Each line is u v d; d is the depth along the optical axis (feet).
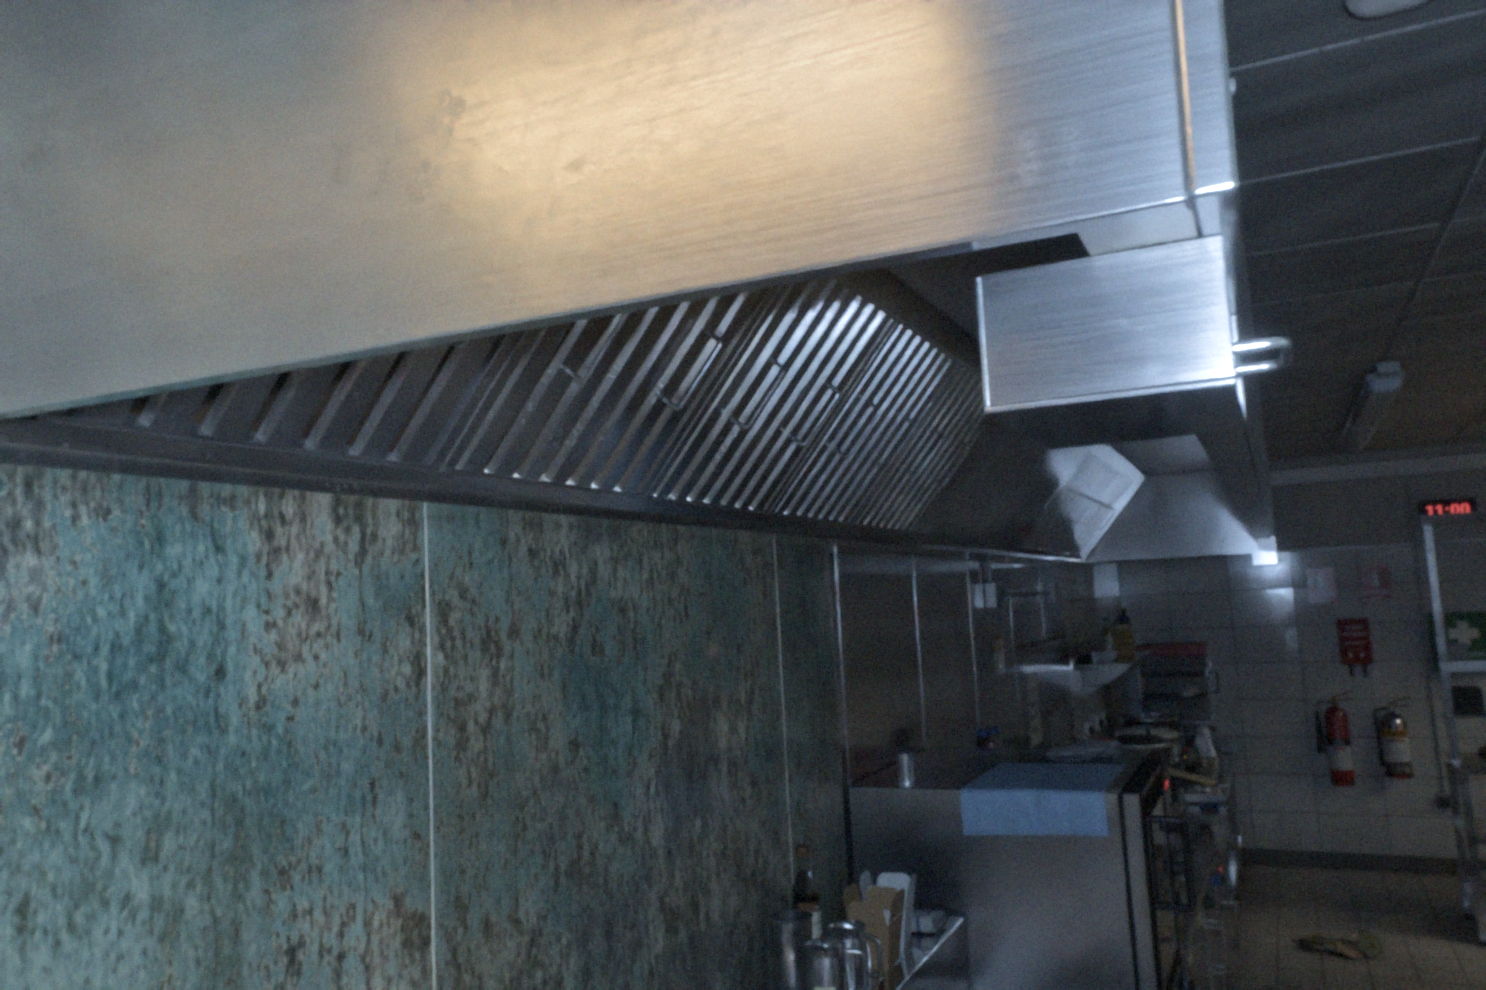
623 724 6.622
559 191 1.877
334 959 4.535
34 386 2.390
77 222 2.369
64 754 3.625
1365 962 19.108
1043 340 1.715
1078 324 1.696
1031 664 17.374
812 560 9.555
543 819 5.846
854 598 10.417
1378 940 19.253
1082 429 1.976
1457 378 16.668
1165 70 1.491
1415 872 24.720
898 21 1.649
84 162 2.373
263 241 2.148
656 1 1.823
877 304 6.929
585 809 6.196
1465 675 24.592
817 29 1.702
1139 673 25.770
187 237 2.233
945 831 9.373
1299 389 16.875
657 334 5.261
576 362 4.906
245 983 4.156
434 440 4.493
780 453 7.171
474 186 1.951
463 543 5.460
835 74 1.685
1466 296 11.750
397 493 4.481
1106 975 8.791
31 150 2.445
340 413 4.012
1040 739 17.389
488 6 1.964
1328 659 25.661
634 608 6.849
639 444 5.744
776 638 8.732
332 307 2.066
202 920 4.018
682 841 7.132
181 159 2.255
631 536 6.892
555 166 1.883
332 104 2.099
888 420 8.328
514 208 1.912
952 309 7.752
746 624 8.264
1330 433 22.189
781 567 8.942
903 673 11.549
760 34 1.741
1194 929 11.684
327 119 2.102
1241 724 26.295
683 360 5.579
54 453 3.246
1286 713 25.932
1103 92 1.521
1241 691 26.339
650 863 6.762
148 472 3.506
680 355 5.557
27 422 3.127
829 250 1.669
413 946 4.933
